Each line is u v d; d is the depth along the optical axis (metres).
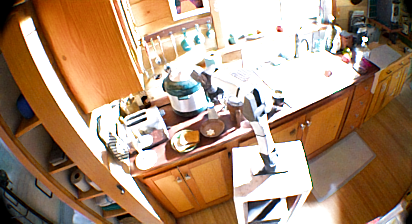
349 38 1.655
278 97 1.210
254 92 0.823
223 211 1.758
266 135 0.888
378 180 1.508
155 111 1.206
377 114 2.126
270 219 1.388
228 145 1.318
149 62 1.411
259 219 1.408
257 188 0.971
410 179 1.303
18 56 0.406
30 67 0.452
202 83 0.964
